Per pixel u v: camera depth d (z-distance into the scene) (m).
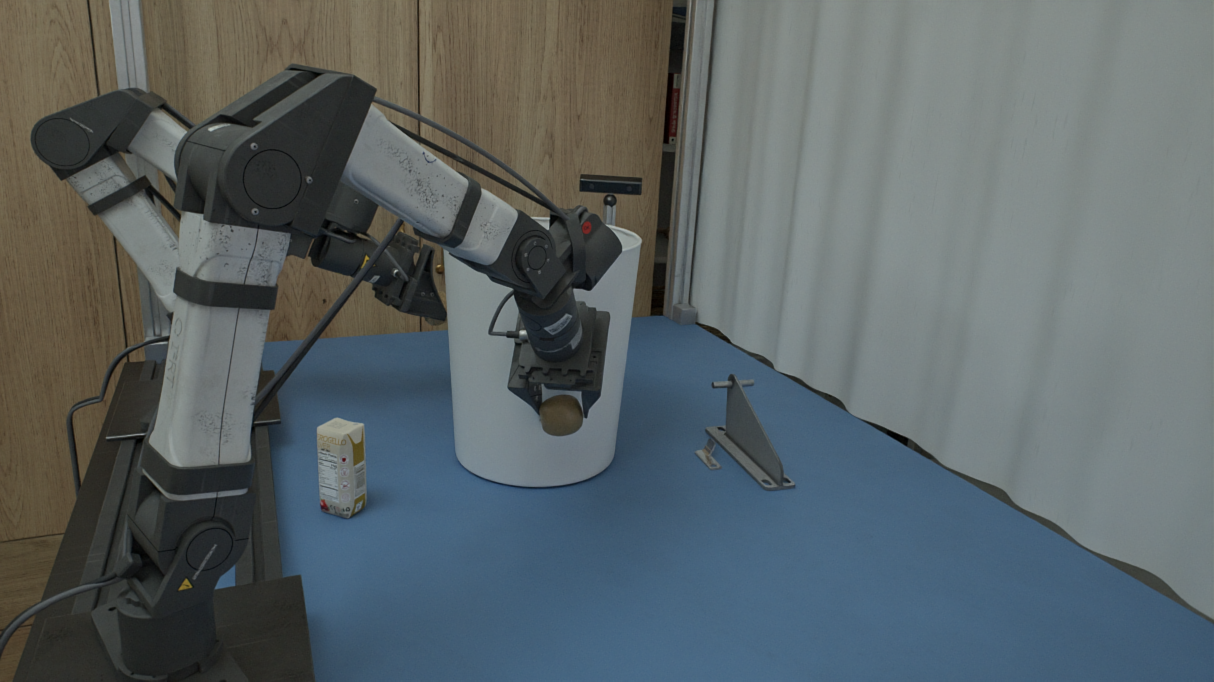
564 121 1.773
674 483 1.064
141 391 1.135
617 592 0.831
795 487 1.073
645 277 1.957
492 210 0.707
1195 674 0.760
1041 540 0.978
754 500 1.033
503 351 0.970
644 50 1.799
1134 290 0.904
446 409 1.253
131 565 0.593
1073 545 0.971
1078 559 0.942
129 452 0.974
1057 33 0.972
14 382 1.503
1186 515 0.879
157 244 1.028
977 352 1.103
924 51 1.155
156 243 1.027
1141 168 0.893
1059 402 0.999
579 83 1.763
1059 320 0.989
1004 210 1.052
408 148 0.641
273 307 0.590
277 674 0.628
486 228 0.706
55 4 1.374
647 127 1.852
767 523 0.980
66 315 1.506
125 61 1.267
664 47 1.815
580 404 1.006
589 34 1.742
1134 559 0.935
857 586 0.865
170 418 0.573
